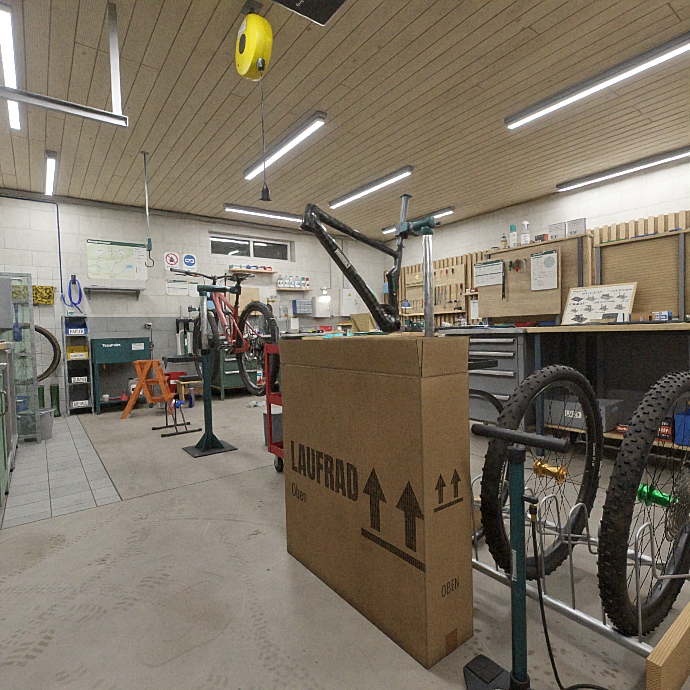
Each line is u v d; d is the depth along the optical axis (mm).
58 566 1672
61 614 1379
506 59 2791
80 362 5326
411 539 1134
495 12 2371
